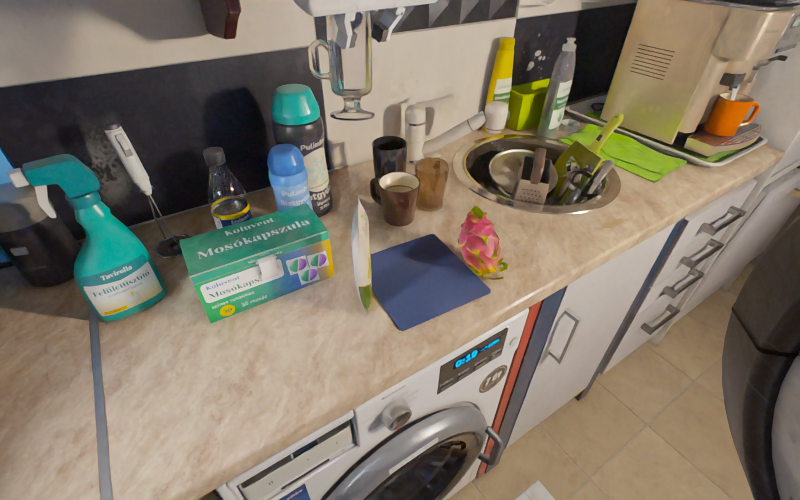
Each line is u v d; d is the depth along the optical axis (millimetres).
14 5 588
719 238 1361
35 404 535
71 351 601
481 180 1232
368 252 602
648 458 1374
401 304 677
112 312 633
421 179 1011
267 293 672
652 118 1152
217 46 756
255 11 760
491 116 966
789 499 52
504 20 1094
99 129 725
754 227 1383
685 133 1151
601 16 1298
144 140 773
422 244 803
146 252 638
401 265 754
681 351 1719
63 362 586
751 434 57
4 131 656
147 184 716
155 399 542
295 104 723
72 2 620
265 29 785
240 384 561
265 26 783
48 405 534
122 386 557
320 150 799
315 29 843
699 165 1076
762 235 1621
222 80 792
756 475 57
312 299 688
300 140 755
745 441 58
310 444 673
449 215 888
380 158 858
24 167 499
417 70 1026
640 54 1121
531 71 1256
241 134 868
